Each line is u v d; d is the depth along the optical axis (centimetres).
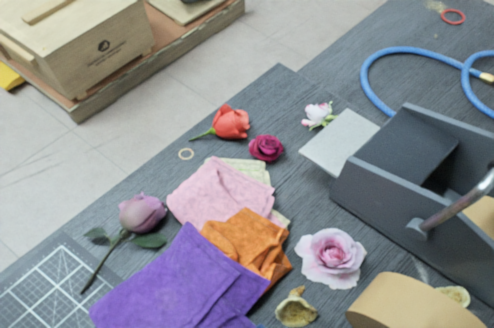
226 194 72.1
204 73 207.7
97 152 185.2
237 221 70.2
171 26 205.2
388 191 63.4
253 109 89.1
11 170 180.5
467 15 118.0
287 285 71.6
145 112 195.9
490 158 65.7
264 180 79.7
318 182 81.1
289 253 74.3
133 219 71.2
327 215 77.9
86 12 165.8
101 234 72.4
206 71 208.3
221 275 66.0
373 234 76.2
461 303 66.5
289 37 220.3
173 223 76.6
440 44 112.5
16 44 164.9
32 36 159.2
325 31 222.9
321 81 105.7
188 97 200.4
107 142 187.7
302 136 86.1
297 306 67.2
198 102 199.1
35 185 177.0
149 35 188.5
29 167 181.1
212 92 202.1
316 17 227.8
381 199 66.5
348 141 75.8
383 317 55.6
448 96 104.1
